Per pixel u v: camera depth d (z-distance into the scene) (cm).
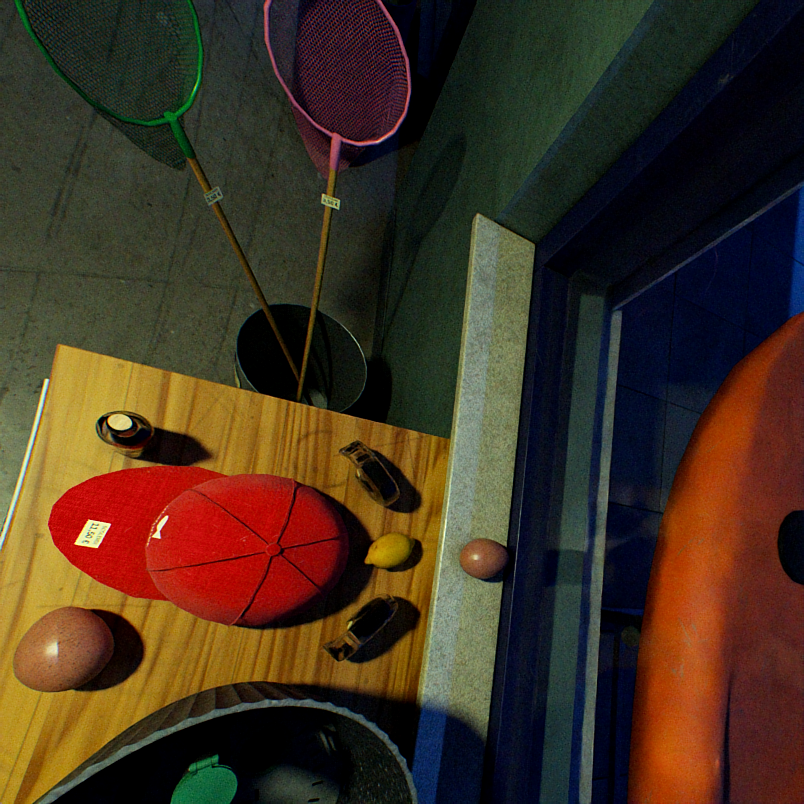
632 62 57.9
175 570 54.2
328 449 70.7
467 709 72.4
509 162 79.3
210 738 48.4
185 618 61.5
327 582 62.0
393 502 74.9
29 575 55.9
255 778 57.9
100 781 52.2
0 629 54.8
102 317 121.2
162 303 126.7
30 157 119.3
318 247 146.1
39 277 117.4
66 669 52.4
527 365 81.9
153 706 59.8
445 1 160.9
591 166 70.3
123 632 58.9
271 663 65.5
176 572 54.2
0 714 54.6
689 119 57.8
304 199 145.6
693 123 58.0
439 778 69.6
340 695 69.4
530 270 84.6
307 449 69.4
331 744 62.0
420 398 103.4
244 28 143.0
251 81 142.2
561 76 68.0
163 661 60.3
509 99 82.6
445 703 70.7
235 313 133.9
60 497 55.6
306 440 69.4
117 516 57.4
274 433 67.5
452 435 75.5
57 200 120.3
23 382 114.4
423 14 170.4
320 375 133.1
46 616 53.5
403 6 114.4
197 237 131.7
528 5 80.6
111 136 126.2
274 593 57.6
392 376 127.0
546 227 81.9
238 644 63.8
